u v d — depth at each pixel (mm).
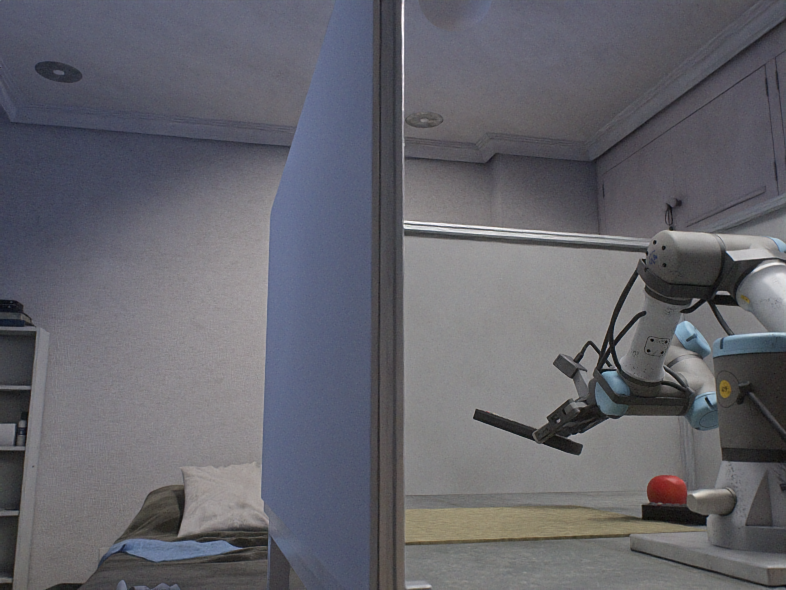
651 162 3606
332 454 672
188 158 3811
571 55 3120
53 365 3477
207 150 3842
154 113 3685
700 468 1641
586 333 1675
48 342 3461
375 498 518
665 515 1018
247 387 3662
